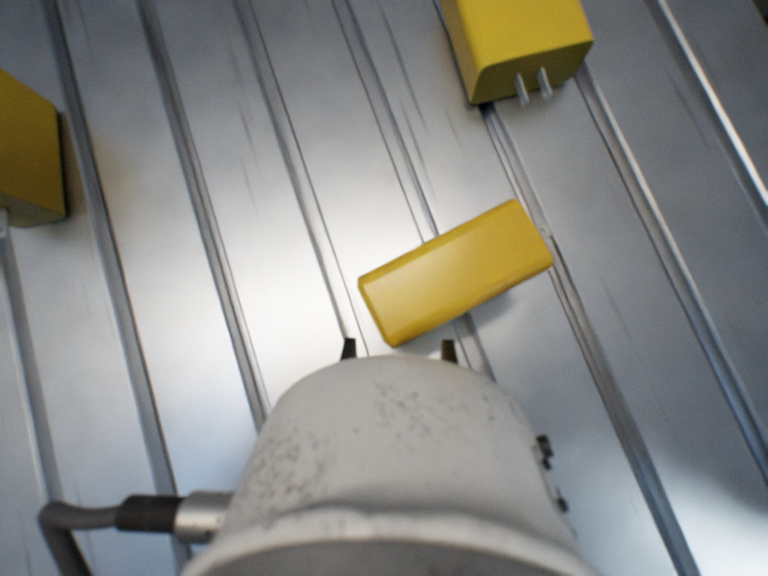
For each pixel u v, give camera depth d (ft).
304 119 0.699
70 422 0.635
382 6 0.727
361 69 0.753
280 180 0.683
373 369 0.299
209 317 0.652
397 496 0.201
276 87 0.754
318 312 0.646
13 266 0.705
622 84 0.685
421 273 0.450
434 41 0.712
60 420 0.637
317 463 0.228
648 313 0.625
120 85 0.724
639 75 0.686
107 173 0.698
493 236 0.453
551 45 0.587
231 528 0.213
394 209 0.668
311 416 0.268
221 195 0.684
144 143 0.704
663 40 0.694
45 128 0.673
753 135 0.662
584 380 0.614
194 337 0.648
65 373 0.648
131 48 0.734
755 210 0.670
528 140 0.677
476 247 0.452
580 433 0.602
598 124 0.717
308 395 0.292
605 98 0.682
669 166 0.660
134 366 0.659
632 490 0.588
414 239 0.658
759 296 0.622
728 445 0.592
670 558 0.575
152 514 0.268
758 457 0.616
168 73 0.768
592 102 0.708
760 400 0.599
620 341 0.621
